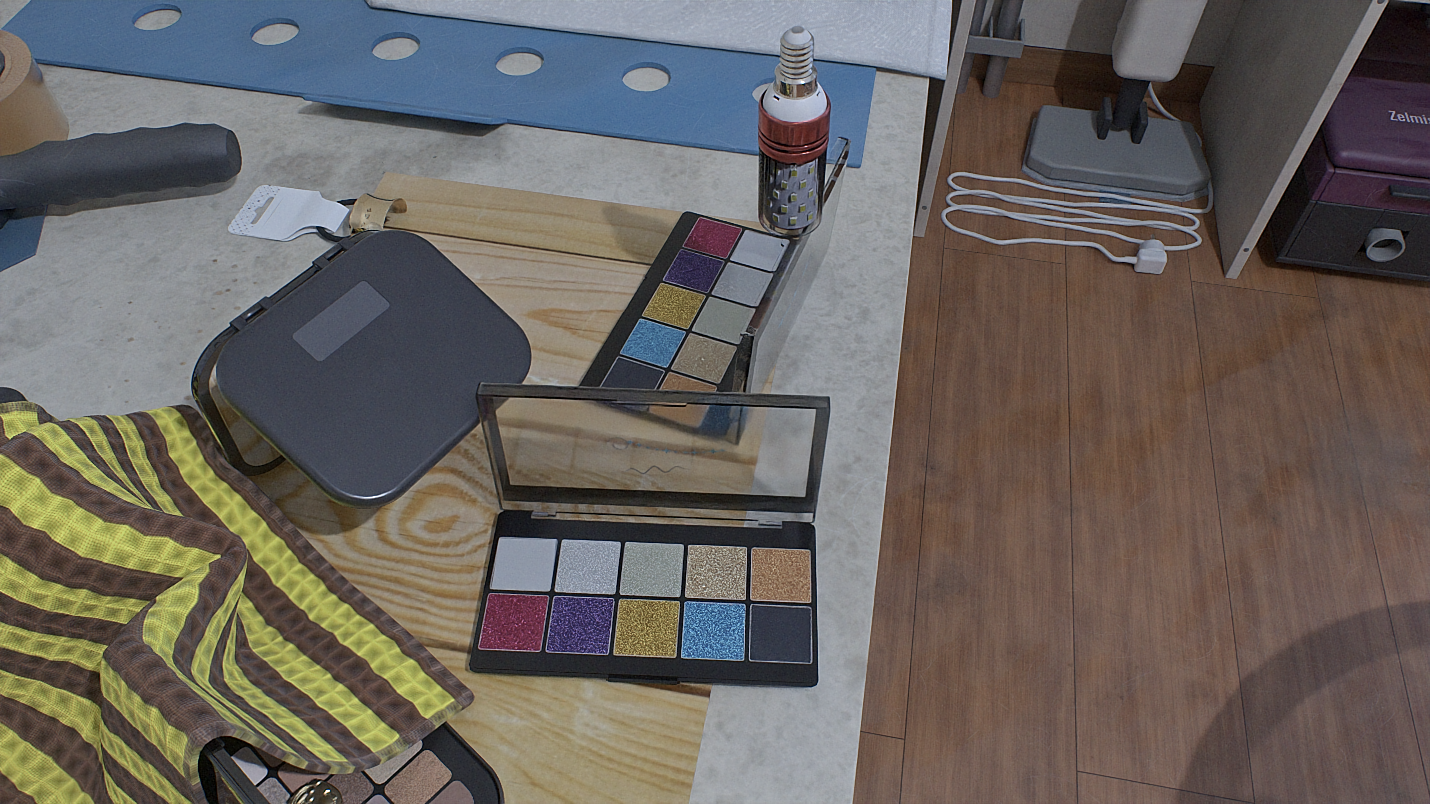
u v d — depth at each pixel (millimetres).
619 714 445
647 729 441
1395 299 1656
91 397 550
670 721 444
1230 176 1725
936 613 1319
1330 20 1428
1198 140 1831
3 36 655
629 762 433
